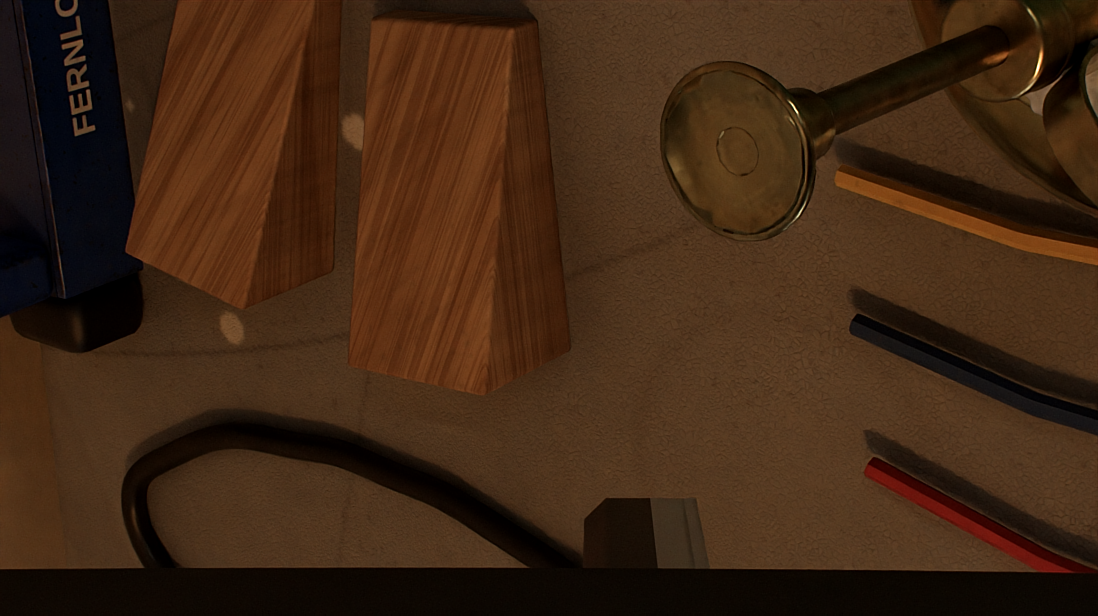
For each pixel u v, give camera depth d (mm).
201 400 516
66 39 481
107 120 495
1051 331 355
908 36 354
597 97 402
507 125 403
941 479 380
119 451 546
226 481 520
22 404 630
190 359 514
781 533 408
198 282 456
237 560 528
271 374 495
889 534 391
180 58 455
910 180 363
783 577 127
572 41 402
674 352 411
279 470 505
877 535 393
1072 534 366
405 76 418
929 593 125
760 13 372
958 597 124
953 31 236
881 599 124
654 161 398
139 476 533
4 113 487
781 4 368
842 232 376
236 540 526
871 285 376
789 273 386
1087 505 362
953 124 354
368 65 425
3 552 639
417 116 417
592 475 437
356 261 429
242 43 444
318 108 444
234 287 450
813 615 121
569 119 409
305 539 507
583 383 430
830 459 395
